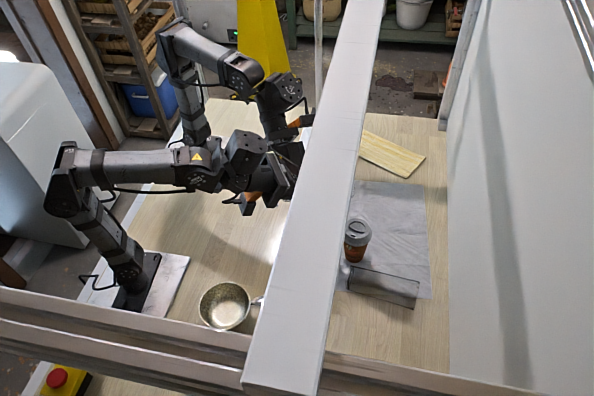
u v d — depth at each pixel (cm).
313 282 23.2
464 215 99.1
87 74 238.9
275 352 20.9
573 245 45.5
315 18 123.9
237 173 83.7
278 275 23.6
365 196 126.6
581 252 43.6
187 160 78.6
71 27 222.4
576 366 41.7
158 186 134.6
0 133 162.0
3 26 392.4
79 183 77.0
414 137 141.9
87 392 95.2
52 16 207.5
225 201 91.7
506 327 62.2
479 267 80.7
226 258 115.8
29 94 172.6
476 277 81.8
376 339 99.0
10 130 166.1
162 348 23.7
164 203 129.8
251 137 80.9
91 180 77.2
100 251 95.5
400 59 319.9
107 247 92.7
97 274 111.5
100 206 88.6
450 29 304.5
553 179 52.7
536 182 58.1
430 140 140.5
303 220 26.0
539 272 53.2
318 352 20.7
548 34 60.9
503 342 62.6
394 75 307.4
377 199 125.7
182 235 121.6
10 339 23.9
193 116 122.4
